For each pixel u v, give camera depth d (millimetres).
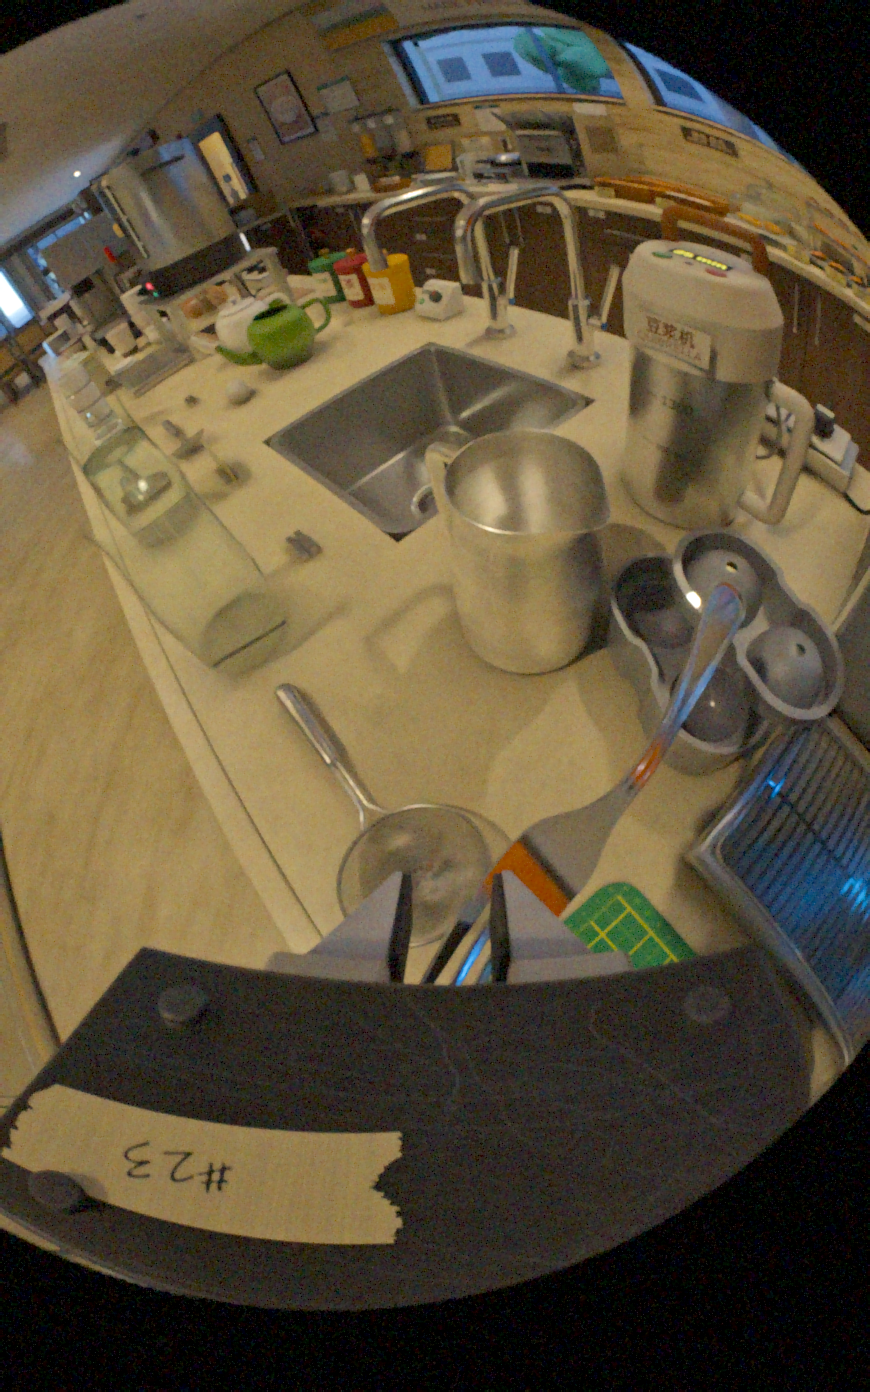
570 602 309
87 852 1477
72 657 2043
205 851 1353
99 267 1296
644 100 740
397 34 1157
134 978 52
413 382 771
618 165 1208
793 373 1012
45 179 3947
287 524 587
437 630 438
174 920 1260
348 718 422
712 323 225
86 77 1325
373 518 542
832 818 219
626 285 276
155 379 1048
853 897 175
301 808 391
